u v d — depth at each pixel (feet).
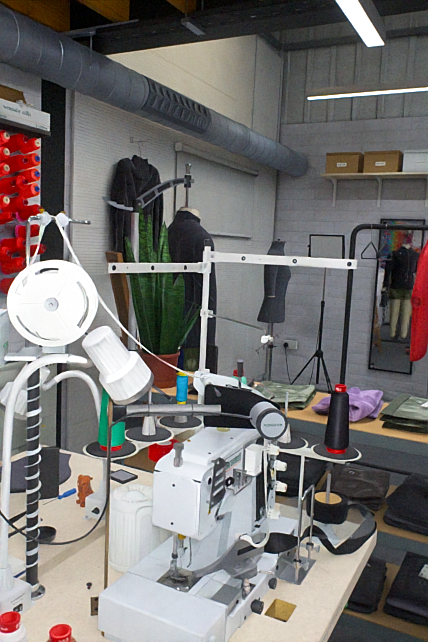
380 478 6.728
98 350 3.064
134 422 9.019
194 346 9.258
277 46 19.209
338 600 3.723
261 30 8.778
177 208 14.312
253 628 3.408
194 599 3.218
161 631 3.043
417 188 17.927
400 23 17.910
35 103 10.112
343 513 4.348
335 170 18.150
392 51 18.091
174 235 9.279
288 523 4.177
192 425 4.893
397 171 17.330
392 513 5.962
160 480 3.317
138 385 3.173
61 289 3.282
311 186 19.488
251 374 19.744
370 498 6.330
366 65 18.493
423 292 9.718
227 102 16.244
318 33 19.116
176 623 3.007
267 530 3.708
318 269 19.627
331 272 19.428
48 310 3.253
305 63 19.407
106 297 12.283
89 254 11.657
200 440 3.609
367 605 6.100
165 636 3.034
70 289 3.289
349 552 4.310
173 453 3.439
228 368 18.054
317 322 19.809
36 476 3.526
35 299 3.269
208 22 8.226
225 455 3.477
